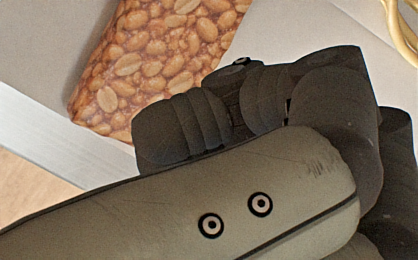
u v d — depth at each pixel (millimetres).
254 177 161
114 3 430
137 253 152
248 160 164
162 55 428
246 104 213
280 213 160
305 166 163
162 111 216
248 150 166
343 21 468
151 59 427
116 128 433
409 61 482
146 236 153
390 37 479
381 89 487
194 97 217
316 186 163
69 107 431
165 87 434
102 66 422
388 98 490
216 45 434
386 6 464
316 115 180
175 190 159
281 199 160
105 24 432
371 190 170
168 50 428
